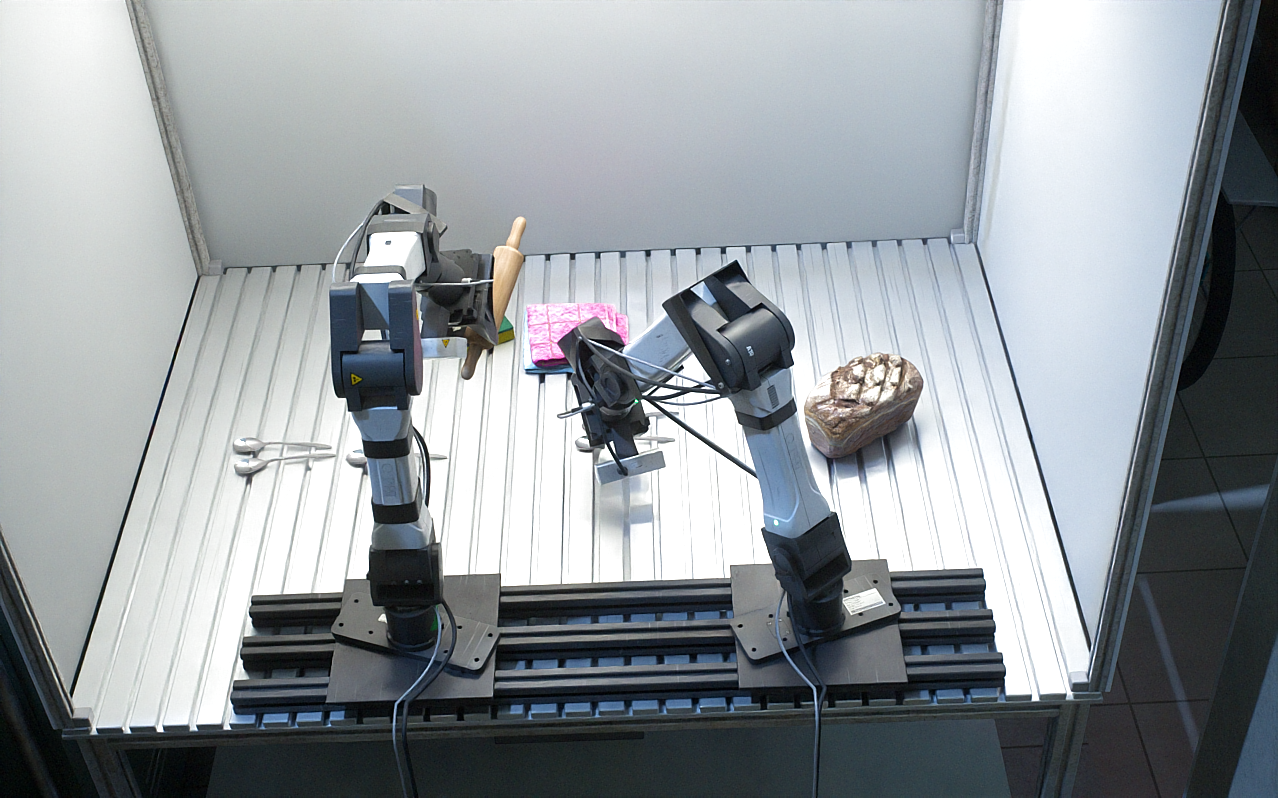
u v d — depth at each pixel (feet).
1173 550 10.421
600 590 6.871
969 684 6.490
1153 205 5.577
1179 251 5.114
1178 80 5.257
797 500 6.267
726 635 6.641
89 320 7.115
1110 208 6.108
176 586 7.119
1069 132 6.668
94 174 7.253
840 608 6.529
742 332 6.026
